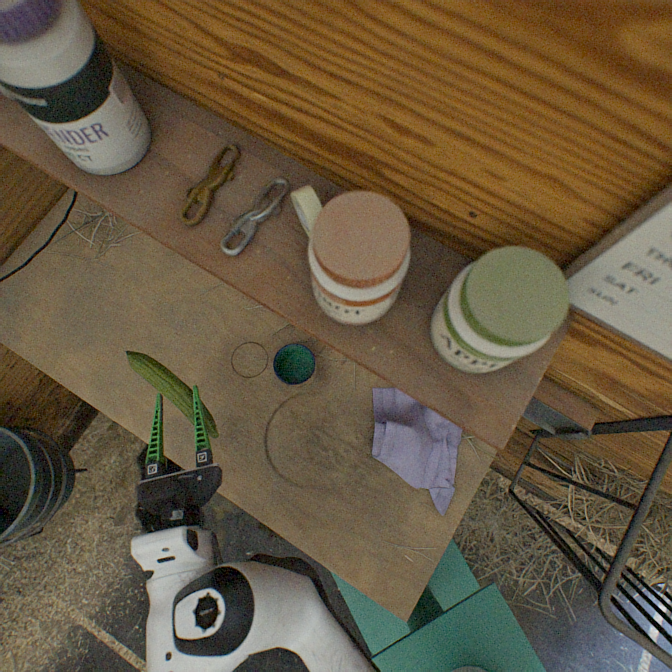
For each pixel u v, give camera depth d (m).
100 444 1.805
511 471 1.573
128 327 1.027
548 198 0.373
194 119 0.562
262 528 1.728
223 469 0.953
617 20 0.241
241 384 0.995
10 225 1.029
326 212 0.392
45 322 1.030
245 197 0.536
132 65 0.575
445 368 0.487
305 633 0.561
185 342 1.019
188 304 1.040
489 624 0.982
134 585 1.683
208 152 0.551
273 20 0.373
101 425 1.821
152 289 1.049
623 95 0.269
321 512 0.932
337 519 0.929
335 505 0.935
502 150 0.357
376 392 0.987
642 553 0.906
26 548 1.715
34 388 1.405
